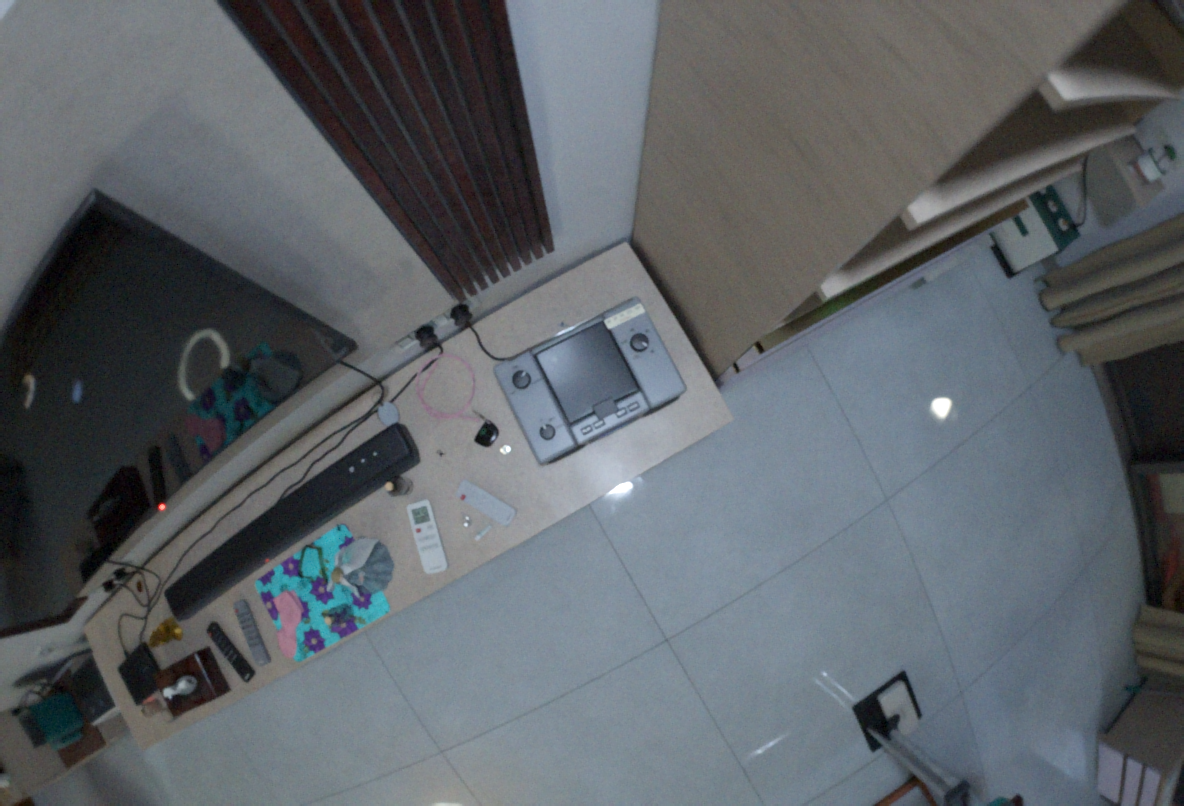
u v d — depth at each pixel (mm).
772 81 423
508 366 1072
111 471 550
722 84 500
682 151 703
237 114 325
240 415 709
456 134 554
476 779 1686
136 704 1137
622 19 494
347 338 738
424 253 761
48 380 317
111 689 1173
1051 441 1703
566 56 528
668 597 1697
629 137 787
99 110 190
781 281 678
